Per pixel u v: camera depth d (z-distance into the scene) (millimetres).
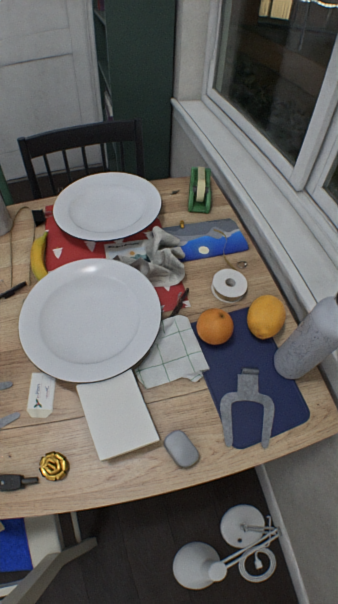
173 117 1292
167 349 584
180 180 910
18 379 548
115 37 944
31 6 1245
